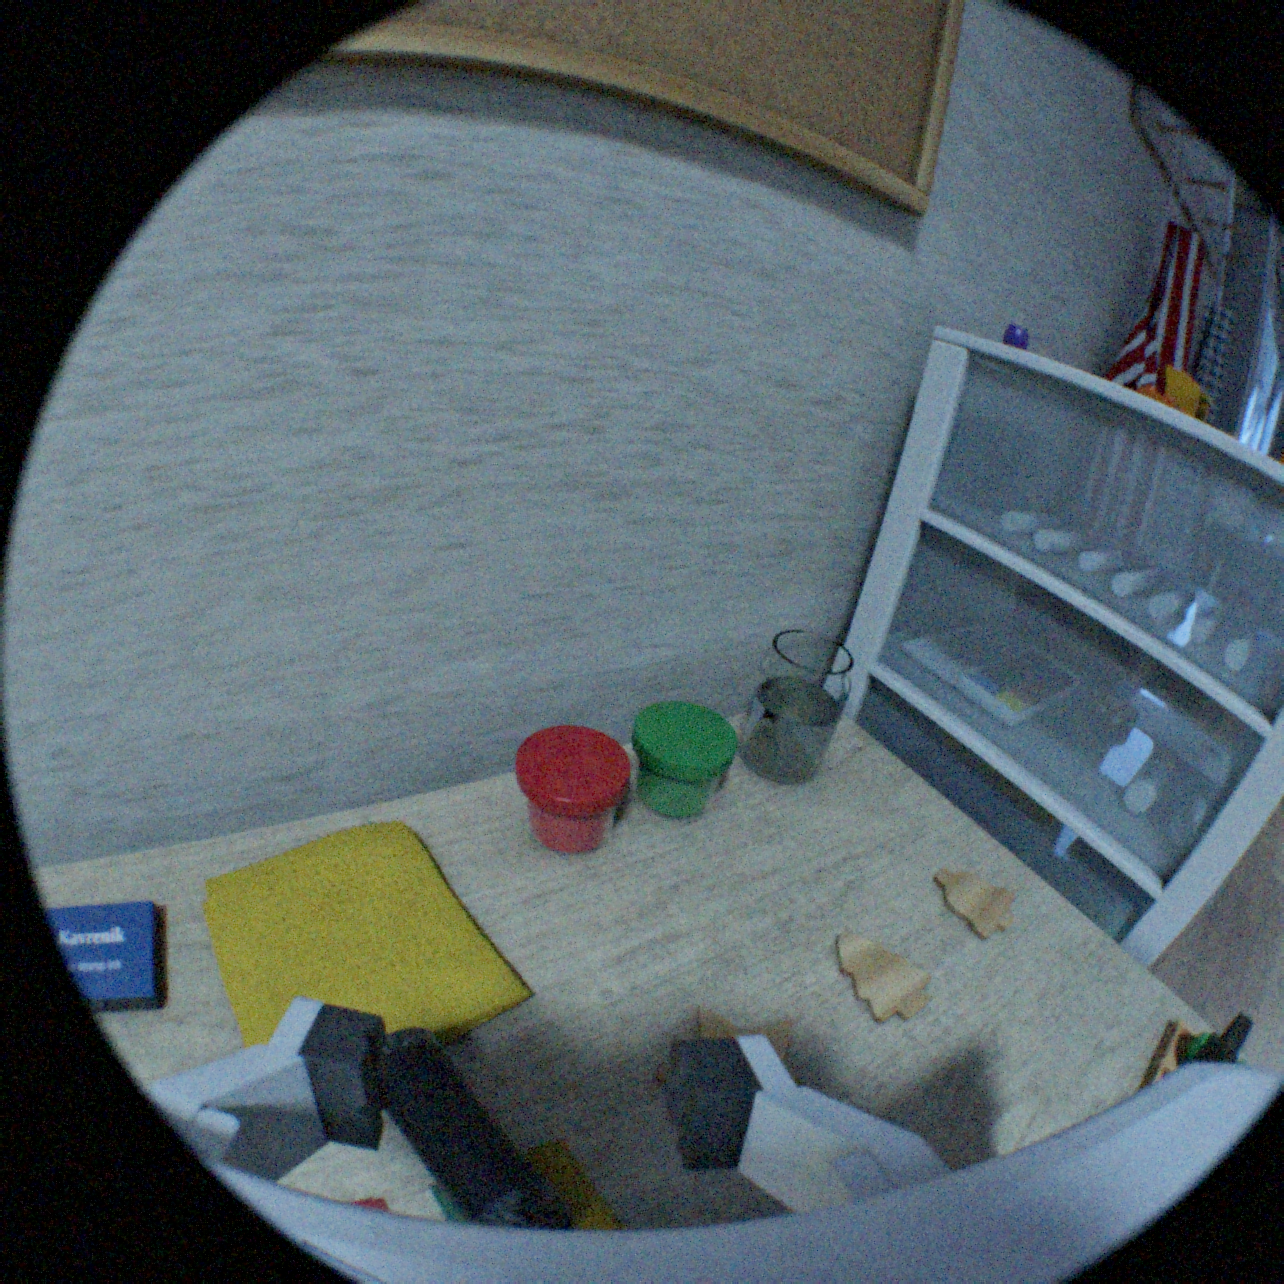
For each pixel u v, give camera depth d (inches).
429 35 6.46
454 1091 6.80
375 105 7.41
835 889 15.17
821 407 18.61
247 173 6.70
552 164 10.37
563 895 13.46
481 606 15.46
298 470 10.91
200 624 10.85
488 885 13.16
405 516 13.04
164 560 9.64
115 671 9.66
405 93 7.58
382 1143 7.36
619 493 16.19
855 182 14.02
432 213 9.66
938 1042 11.45
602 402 14.51
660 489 16.88
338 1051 2.47
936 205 16.53
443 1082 6.87
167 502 9.17
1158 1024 11.68
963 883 15.69
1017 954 13.85
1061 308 23.47
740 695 23.53
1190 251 22.64
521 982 10.94
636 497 16.57
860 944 13.50
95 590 8.63
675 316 14.29
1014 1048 11.31
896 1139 2.41
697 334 14.92
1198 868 12.76
